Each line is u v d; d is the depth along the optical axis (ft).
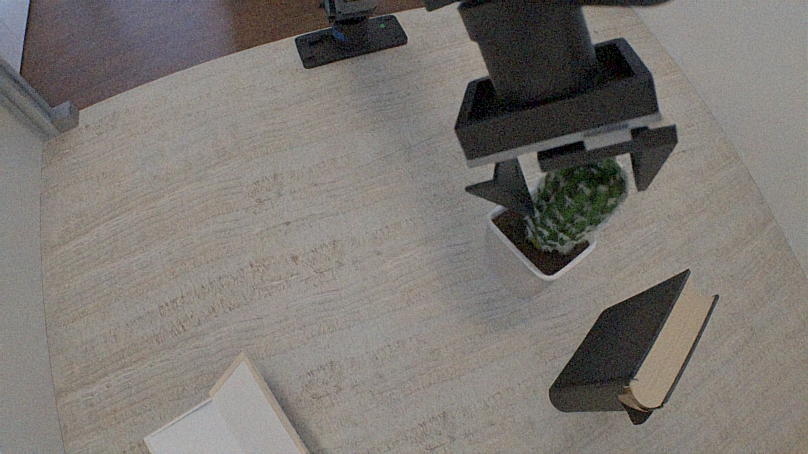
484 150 0.707
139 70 5.446
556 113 0.635
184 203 1.941
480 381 1.732
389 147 2.115
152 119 2.109
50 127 1.961
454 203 2.024
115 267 1.801
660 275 1.955
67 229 1.849
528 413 1.691
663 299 1.312
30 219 1.762
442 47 2.393
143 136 2.067
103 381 1.607
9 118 1.731
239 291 1.808
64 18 5.878
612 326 1.597
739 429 1.676
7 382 1.303
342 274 1.866
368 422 1.647
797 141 1.860
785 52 1.765
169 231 1.885
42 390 1.483
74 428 1.514
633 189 2.126
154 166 2.005
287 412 1.639
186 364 1.674
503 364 1.763
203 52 5.597
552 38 0.580
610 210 0.930
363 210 1.983
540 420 1.682
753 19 1.862
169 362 1.670
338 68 2.287
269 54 2.306
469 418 1.674
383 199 2.009
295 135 2.111
